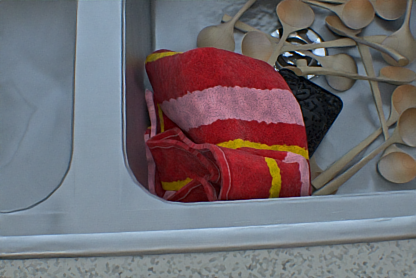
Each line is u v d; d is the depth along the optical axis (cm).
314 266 51.5
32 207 53.1
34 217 52.8
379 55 76.1
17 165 71.6
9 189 70.6
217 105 59.2
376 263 51.5
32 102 74.2
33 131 73.0
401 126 71.7
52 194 53.5
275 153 57.8
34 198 70.2
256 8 78.4
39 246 51.8
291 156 57.8
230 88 59.7
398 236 52.0
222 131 58.9
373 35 74.5
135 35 65.2
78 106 56.2
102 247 51.8
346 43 74.3
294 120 61.5
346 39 74.4
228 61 60.3
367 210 52.8
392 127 72.9
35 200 70.2
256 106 60.9
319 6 77.4
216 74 59.2
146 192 53.6
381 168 70.1
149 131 67.2
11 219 52.7
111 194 53.5
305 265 51.5
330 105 65.8
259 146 61.1
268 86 61.2
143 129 66.0
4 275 51.4
